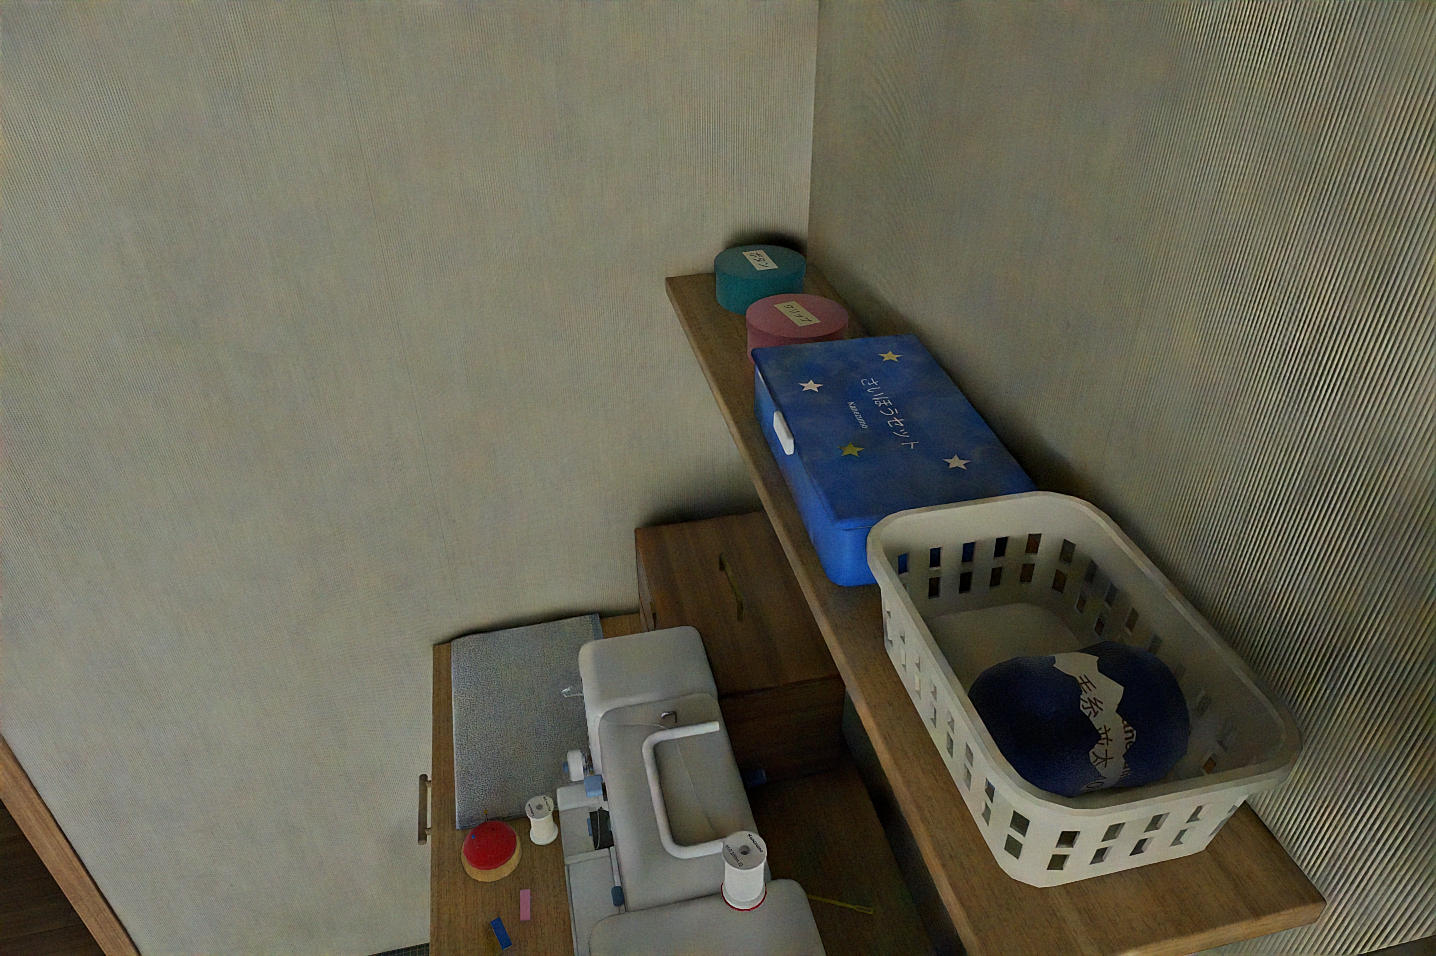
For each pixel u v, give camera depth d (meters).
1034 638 0.601
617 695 0.829
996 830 0.464
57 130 0.884
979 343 0.733
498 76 0.943
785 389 0.741
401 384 1.098
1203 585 0.519
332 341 1.052
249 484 1.125
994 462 0.658
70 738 1.270
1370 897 0.436
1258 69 0.435
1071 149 0.584
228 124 0.913
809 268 1.083
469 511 1.214
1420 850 0.407
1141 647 0.508
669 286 1.046
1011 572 0.613
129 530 1.123
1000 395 0.712
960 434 0.688
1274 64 0.426
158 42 0.864
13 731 1.243
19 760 1.271
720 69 0.986
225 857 1.459
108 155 0.905
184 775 1.350
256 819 1.429
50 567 1.126
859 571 0.633
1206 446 0.502
